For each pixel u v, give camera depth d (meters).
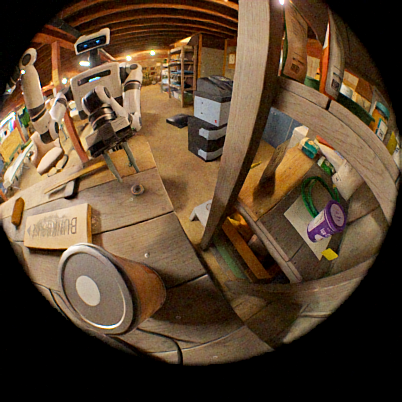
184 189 1.372
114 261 0.077
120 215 0.227
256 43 0.114
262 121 0.191
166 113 2.977
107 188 0.274
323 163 0.425
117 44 1.996
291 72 0.142
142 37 1.981
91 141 0.213
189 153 1.832
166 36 2.219
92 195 0.251
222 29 1.710
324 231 0.167
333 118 0.089
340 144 0.088
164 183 1.421
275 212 0.301
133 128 0.496
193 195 1.319
